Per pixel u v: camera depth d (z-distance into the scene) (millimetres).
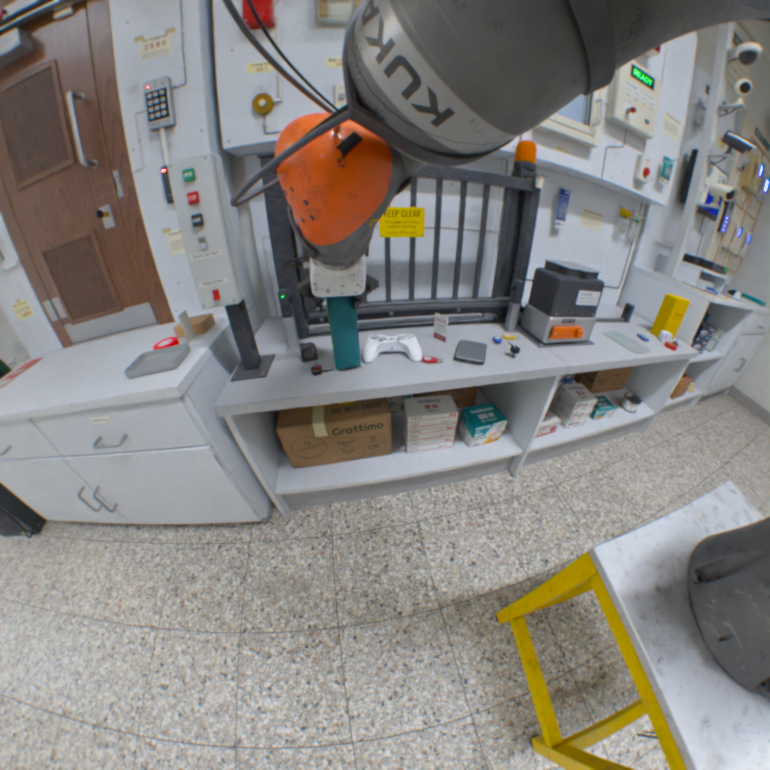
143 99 344
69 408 375
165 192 502
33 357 582
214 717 341
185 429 501
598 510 872
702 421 1263
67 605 420
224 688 405
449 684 473
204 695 377
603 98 539
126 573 579
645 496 894
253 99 449
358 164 206
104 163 396
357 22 82
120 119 348
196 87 378
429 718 405
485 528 853
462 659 524
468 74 84
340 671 493
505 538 818
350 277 430
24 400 366
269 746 318
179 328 611
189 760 242
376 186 239
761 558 150
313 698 429
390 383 607
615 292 1231
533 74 80
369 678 484
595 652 487
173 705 333
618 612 230
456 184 813
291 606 622
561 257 1057
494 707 417
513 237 791
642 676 168
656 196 813
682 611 199
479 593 674
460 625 600
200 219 368
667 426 1242
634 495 906
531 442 906
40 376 463
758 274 1132
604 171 736
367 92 109
